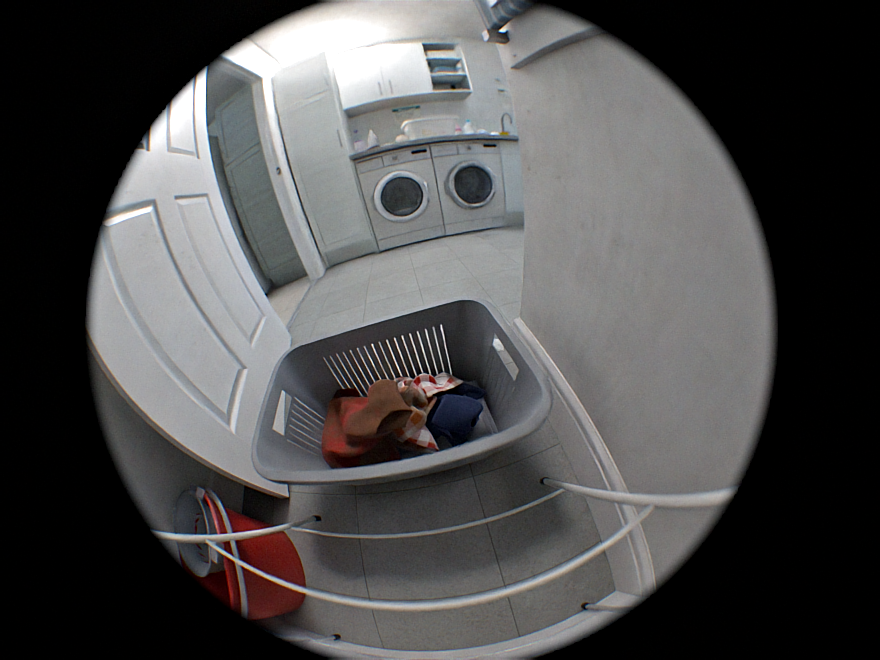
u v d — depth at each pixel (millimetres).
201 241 366
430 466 234
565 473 363
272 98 616
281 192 1114
